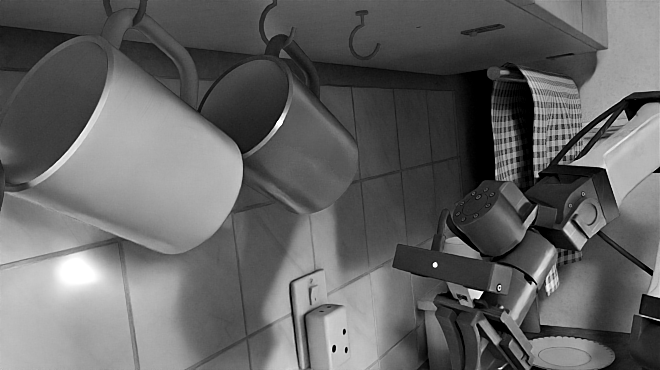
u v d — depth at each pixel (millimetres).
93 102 302
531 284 586
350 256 863
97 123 231
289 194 387
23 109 282
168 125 262
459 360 573
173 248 300
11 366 434
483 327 545
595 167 628
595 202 605
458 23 622
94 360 492
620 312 1178
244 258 659
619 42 1114
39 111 288
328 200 405
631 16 1097
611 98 1133
